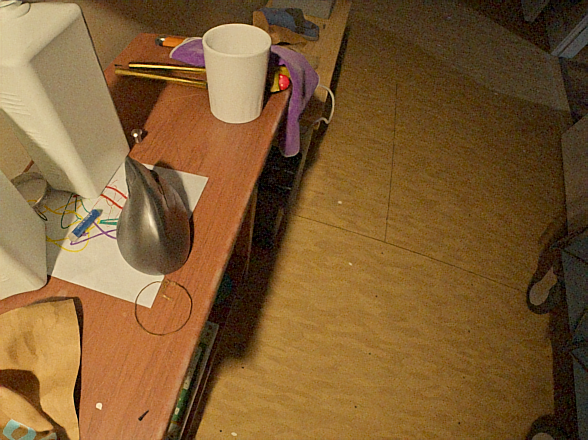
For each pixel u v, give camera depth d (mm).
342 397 1064
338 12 1179
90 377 295
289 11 1047
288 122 494
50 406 275
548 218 1365
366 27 1924
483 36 1967
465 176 1433
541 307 1092
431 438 1012
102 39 452
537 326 1160
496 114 1637
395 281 1217
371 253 1258
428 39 1911
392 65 1755
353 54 1777
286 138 535
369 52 1798
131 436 278
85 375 296
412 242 1282
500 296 1205
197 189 370
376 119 1547
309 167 1406
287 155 585
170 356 304
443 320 1164
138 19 514
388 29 1931
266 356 1111
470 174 1440
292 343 1128
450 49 1878
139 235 294
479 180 1429
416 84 1693
